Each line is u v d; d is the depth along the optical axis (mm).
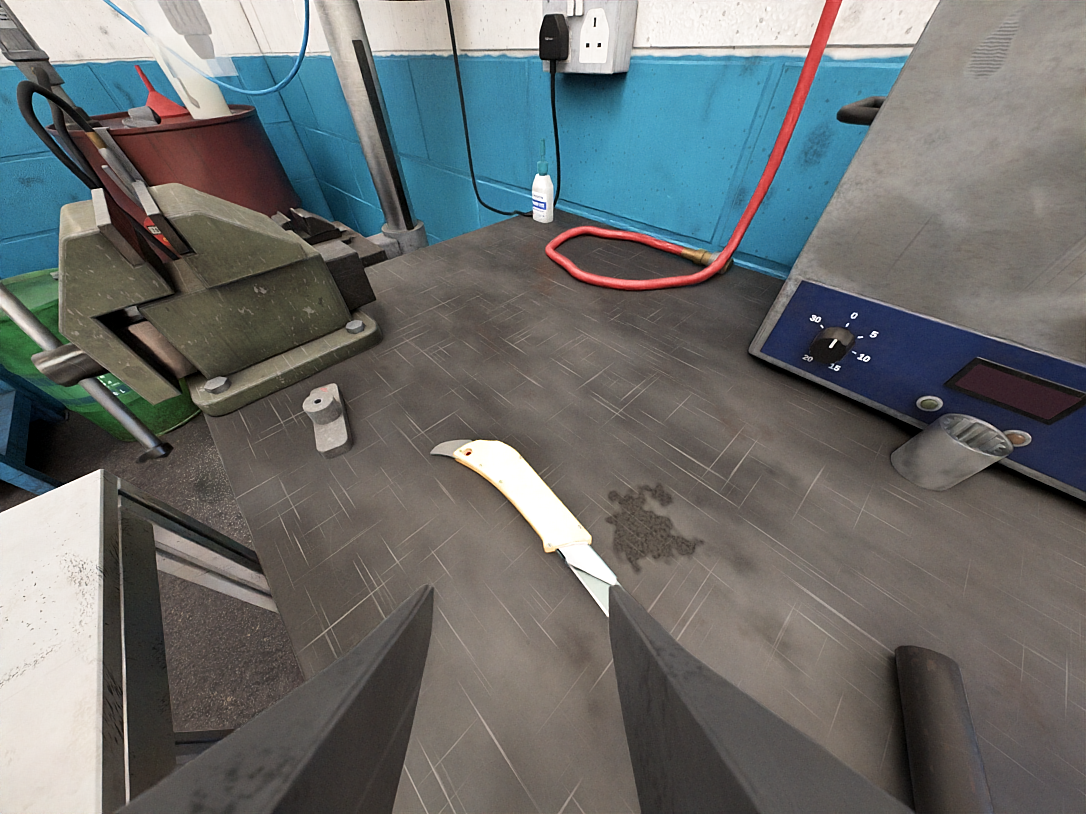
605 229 599
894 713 178
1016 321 219
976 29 178
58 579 241
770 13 389
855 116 250
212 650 953
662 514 254
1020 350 223
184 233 260
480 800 160
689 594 218
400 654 64
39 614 226
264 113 1555
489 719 179
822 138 411
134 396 1358
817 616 208
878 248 247
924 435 256
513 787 163
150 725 214
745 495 263
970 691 183
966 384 249
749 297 461
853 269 263
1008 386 234
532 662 196
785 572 225
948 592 215
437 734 176
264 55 1464
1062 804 155
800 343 315
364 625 210
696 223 565
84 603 230
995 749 168
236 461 295
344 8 541
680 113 501
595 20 476
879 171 227
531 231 636
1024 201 194
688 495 264
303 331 367
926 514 250
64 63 1175
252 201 1222
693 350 386
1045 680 185
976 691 183
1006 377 233
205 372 326
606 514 255
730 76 441
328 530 251
